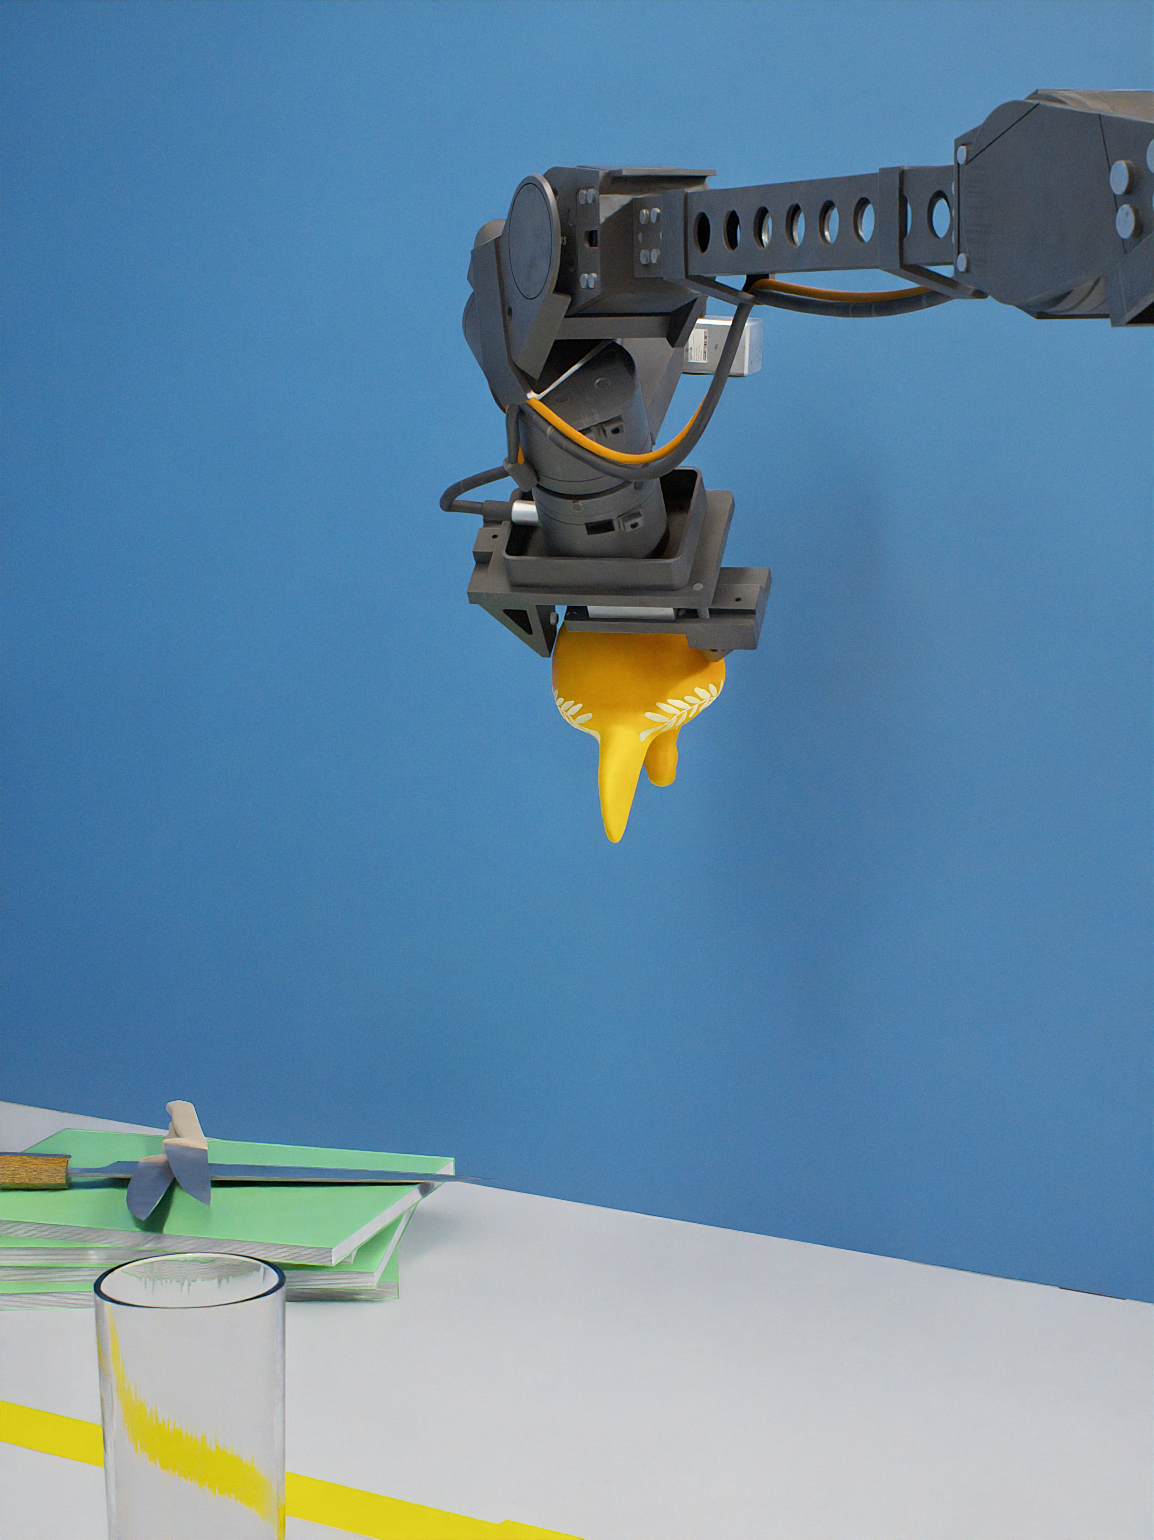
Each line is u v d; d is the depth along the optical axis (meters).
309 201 1.772
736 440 1.639
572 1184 1.755
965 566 1.576
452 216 1.720
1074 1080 1.577
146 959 1.909
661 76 1.637
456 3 1.701
